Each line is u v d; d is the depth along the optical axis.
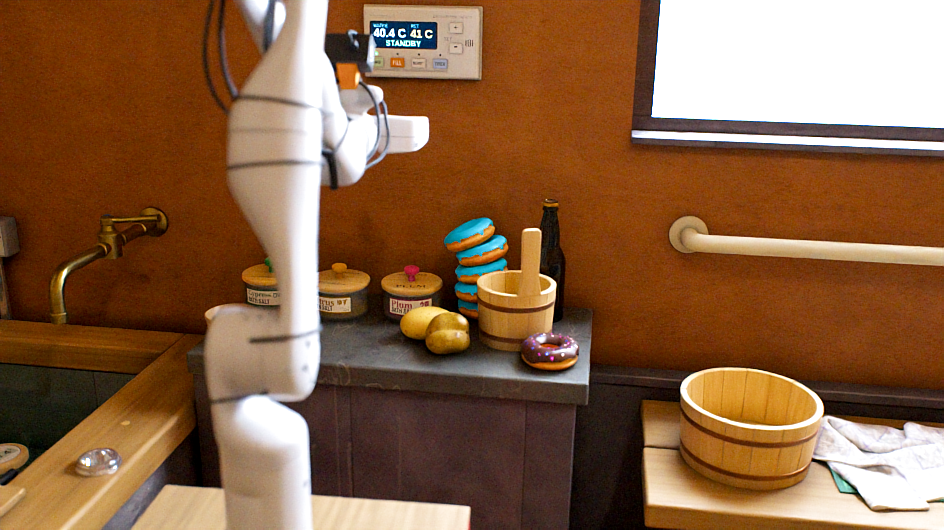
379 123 1.242
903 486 1.395
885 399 1.644
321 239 1.770
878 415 1.661
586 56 1.581
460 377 1.428
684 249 1.652
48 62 1.744
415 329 1.529
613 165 1.634
